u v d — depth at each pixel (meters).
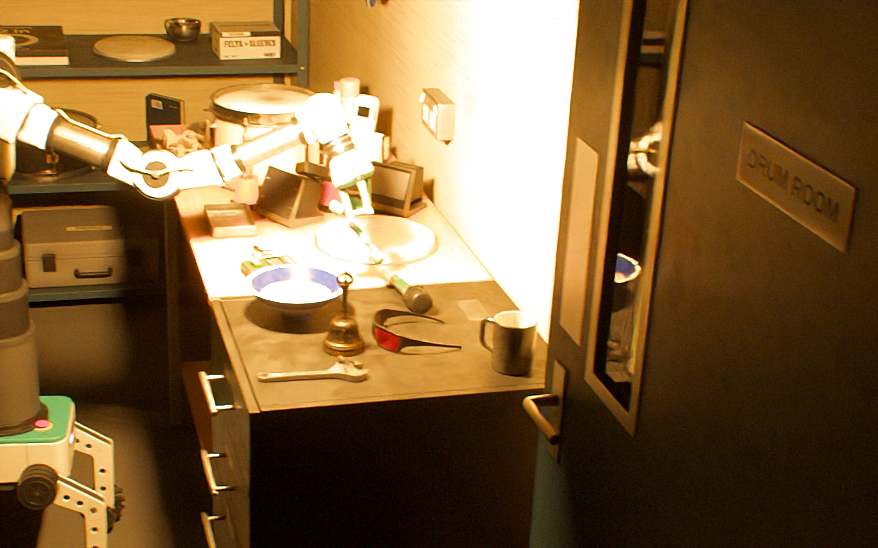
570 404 2.271
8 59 3.073
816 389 1.558
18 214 5.307
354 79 3.896
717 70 1.729
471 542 2.724
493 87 3.082
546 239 2.827
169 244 4.092
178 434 4.293
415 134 3.712
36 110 2.952
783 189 1.593
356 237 3.222
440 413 2.594
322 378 2.625
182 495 3.981
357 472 2.601
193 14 5.175
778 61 1.593
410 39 3.699
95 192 5.344
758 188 1.646
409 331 2.828
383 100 4.013
